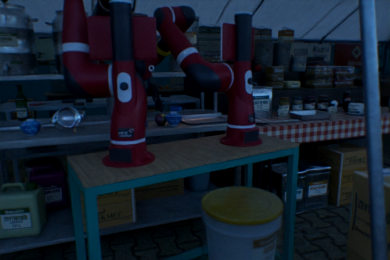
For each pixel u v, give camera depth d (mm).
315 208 2513
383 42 7148
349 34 6567
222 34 1362
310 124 2201
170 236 2123
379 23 6316
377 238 932
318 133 2242
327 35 6362
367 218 1276
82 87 1196
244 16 1384
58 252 1952
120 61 1141
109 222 1895
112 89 1217
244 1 4930
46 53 4785
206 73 1344
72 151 2456
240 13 1385
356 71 7120
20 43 1898
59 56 2015
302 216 2386
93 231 1042
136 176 1088
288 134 2151
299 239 2072
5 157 2299
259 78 3047
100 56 1180
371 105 917
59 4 4219
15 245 1713
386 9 5825
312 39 6448
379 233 928
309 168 2439
